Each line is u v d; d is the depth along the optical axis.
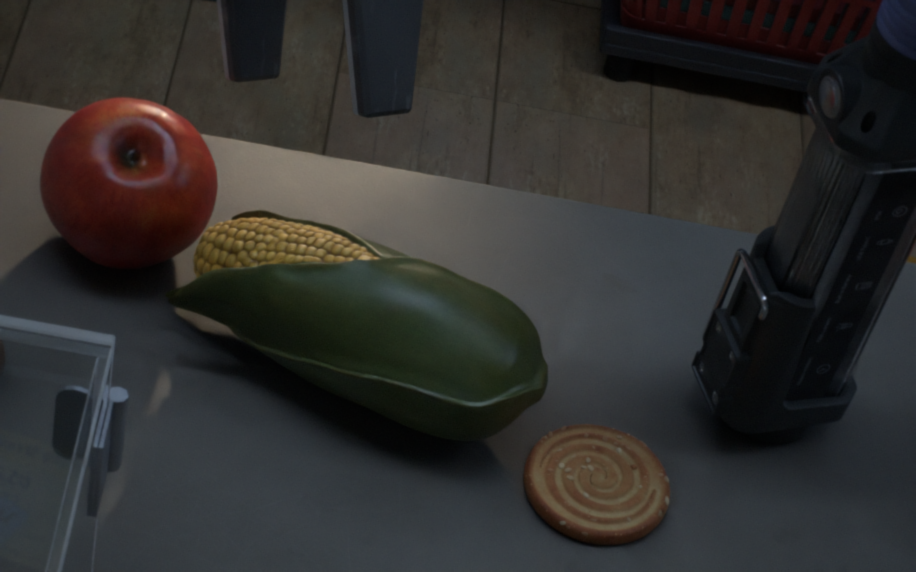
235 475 0.843
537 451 0.869
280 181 0.957
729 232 0.984
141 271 0.907
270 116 2.348
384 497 0.849
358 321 0.838
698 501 0.874
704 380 0.887
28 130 0.952
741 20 2.413
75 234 0.877
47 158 0.879
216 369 0.878
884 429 0.918
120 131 0.870
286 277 0.845
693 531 0.863
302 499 0.841
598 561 0.845
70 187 0.866
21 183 0.930
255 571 0.814
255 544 0.823
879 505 0.889
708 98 2.494
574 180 2.361
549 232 0.964
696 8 2.401
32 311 0.882
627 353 0.923
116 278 0.902
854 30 2.415
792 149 2.459
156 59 2.379
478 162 2.355
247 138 2.318
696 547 0.858
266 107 2.356
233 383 0.875
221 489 0.837
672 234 0.977
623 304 0.942
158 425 0.853
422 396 0.836
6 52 2.347
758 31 2.419
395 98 0.811
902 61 0.744
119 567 0.804
